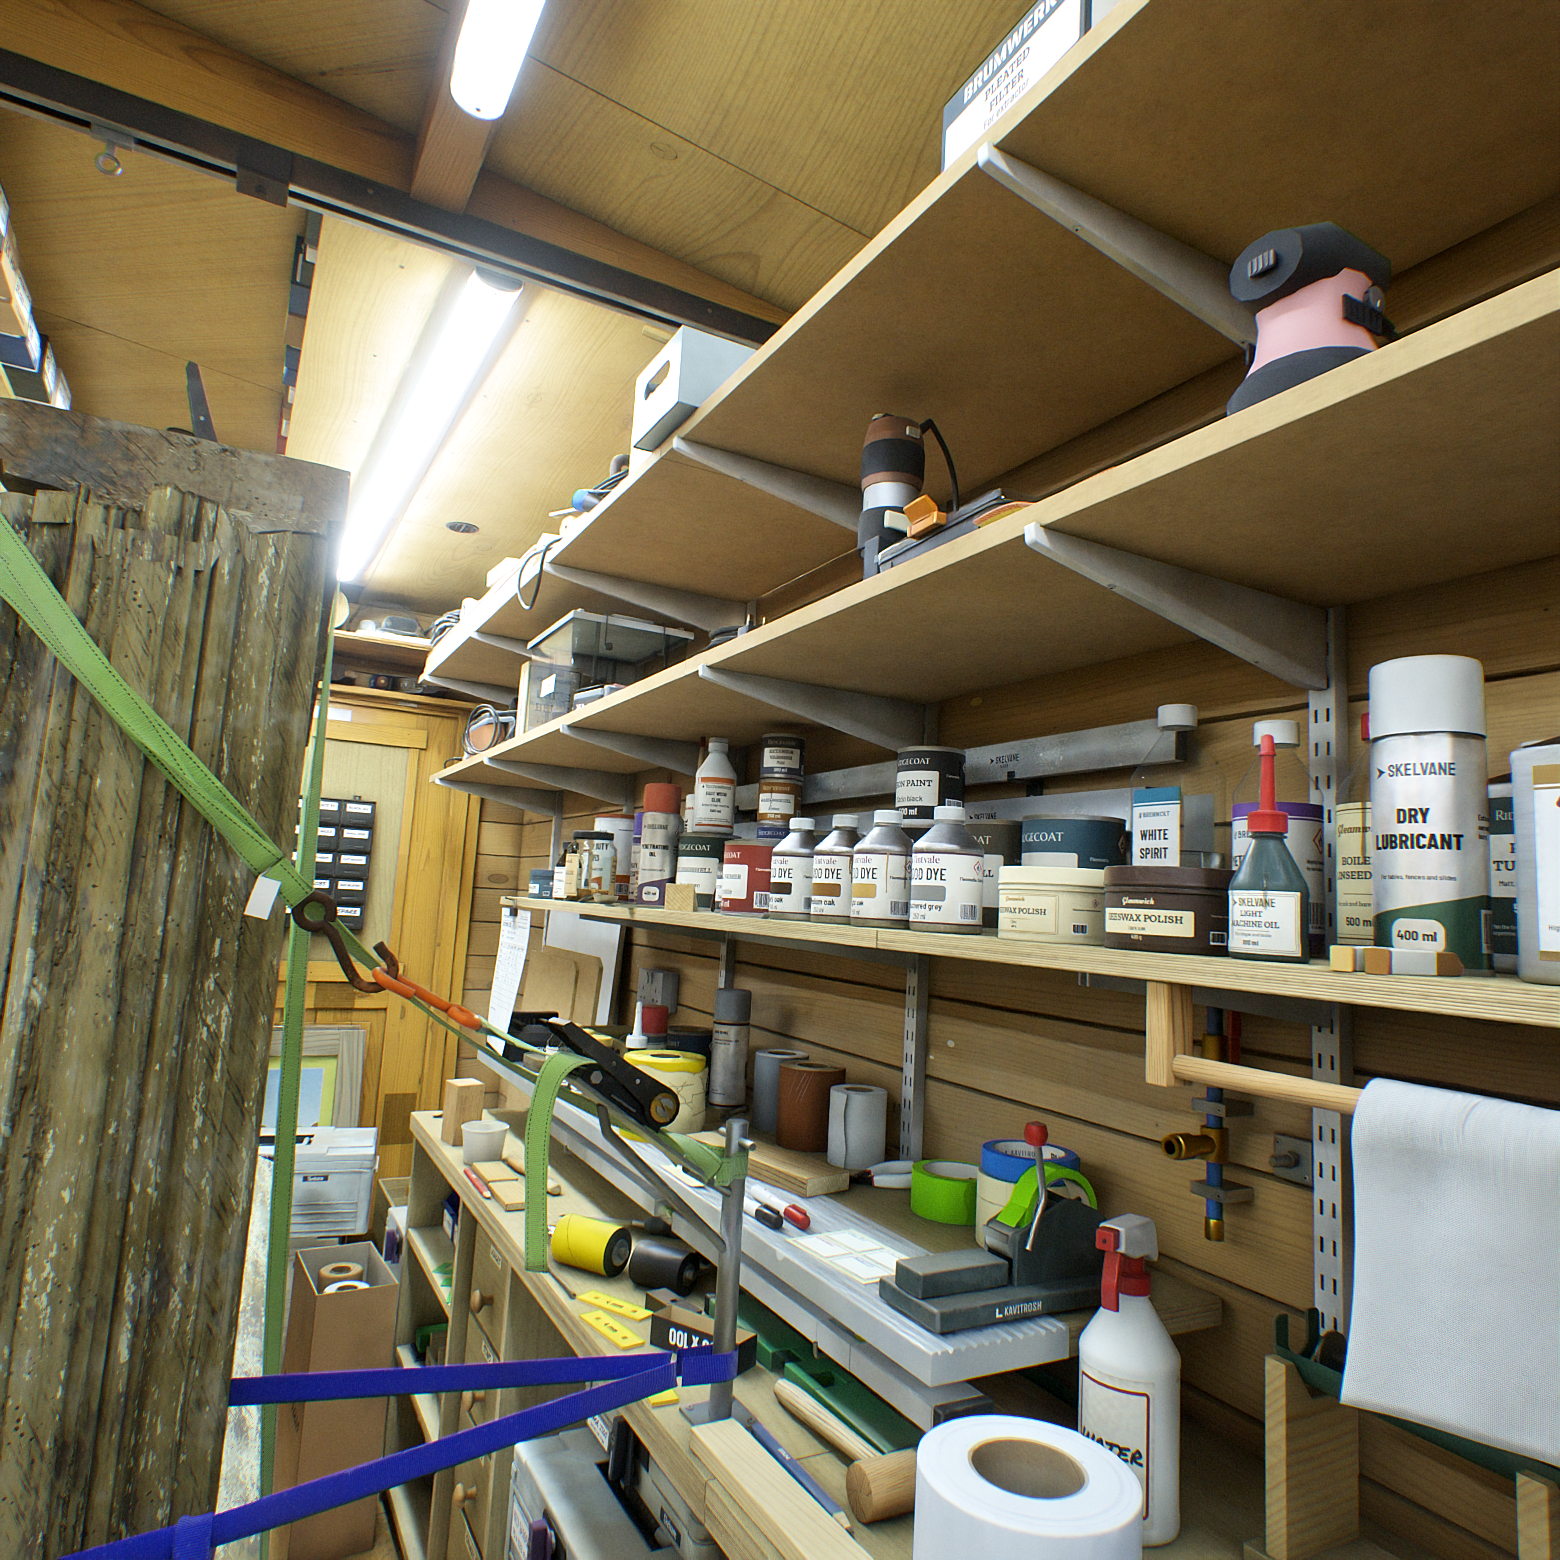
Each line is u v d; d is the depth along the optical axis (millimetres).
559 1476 1307
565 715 1944
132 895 757
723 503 1607
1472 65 726
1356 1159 572
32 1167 716
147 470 844
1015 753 1327
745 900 1355
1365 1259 563
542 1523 1208
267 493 883
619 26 1201
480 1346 1668
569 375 1834
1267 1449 803
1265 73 743
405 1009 3372
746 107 1290
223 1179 819
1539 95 749
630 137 1367
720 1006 1791
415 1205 2190
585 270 1520
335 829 3232
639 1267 1288
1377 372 581
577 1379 955
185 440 858
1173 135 807
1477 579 886
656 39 1211
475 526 2630
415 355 1786
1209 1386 1025
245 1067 831
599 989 2584
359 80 1338
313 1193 2638
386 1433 2126
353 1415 1957
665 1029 1789
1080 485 783
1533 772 562
